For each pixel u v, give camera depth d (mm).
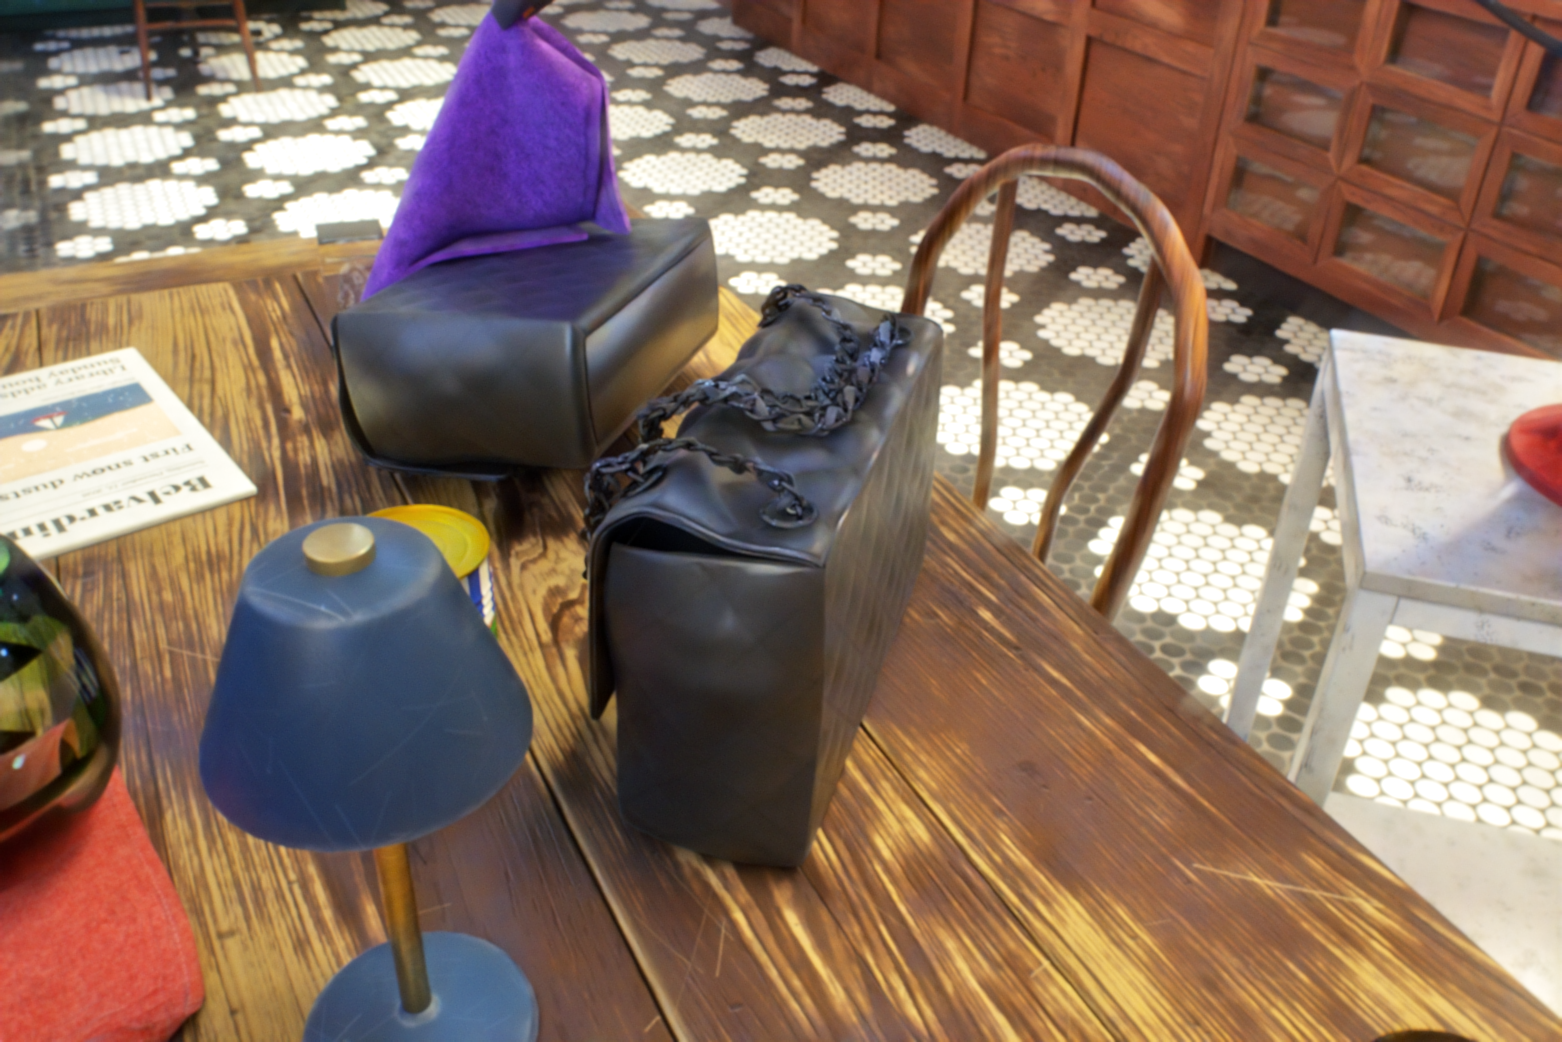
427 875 629
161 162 3834
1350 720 905
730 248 3405
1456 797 1799
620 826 660
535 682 750
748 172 3922
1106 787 695
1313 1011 581
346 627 405
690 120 4351
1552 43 621
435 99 4464
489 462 882
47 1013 556
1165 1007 580
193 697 730
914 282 1336
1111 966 598
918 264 1328
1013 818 674
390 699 414
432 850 643
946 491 942
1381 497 921
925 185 3878
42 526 853
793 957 596
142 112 4243
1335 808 1316
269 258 1258
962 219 1290
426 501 906
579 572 842
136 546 850
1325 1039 569
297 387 1041
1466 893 1227
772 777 605
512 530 880
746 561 559
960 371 2850
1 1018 553
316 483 922
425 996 537
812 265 3327
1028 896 631
